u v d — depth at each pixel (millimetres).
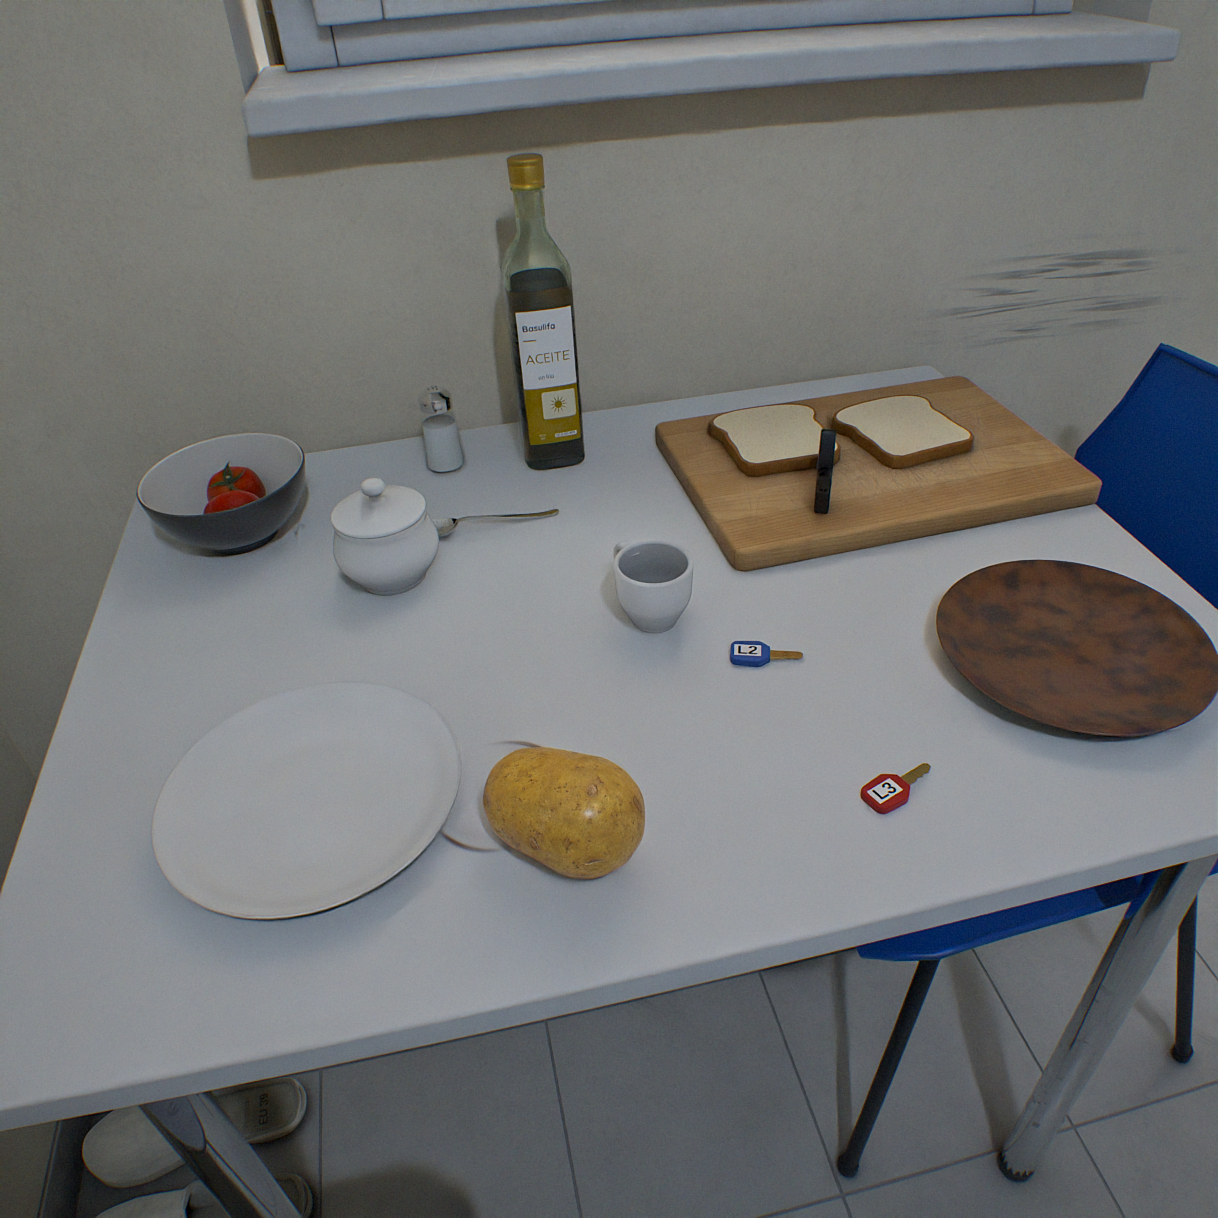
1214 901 1341
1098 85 965
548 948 531
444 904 557
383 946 536
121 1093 480
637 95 828
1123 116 991
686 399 1068
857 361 1104
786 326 1058
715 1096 1167
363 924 548
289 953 535
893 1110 1140
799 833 586
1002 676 675
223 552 861
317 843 589
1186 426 958
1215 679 645
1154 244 1094
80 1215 1078
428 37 887
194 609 800
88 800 633
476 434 1026
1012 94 953
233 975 525
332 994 514
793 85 905
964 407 976
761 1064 1196
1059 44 874
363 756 647
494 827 561
